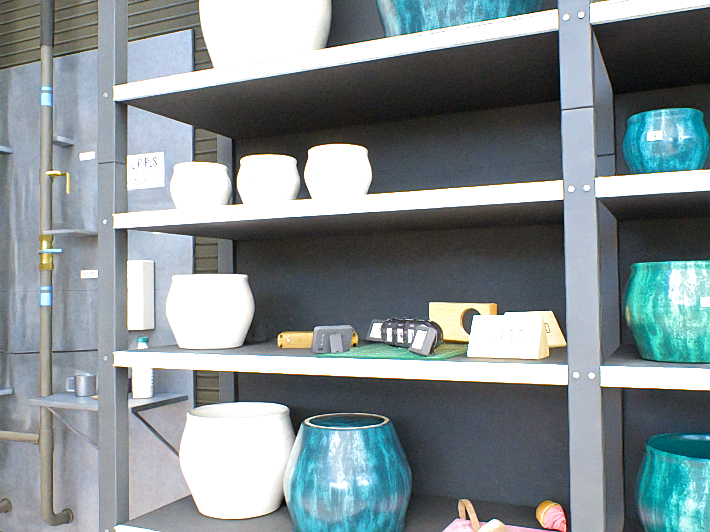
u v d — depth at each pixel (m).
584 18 1.330
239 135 2.244
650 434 1.767
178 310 1.796
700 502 1.287
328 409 2.145
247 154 2.291
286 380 2.208
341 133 2.151
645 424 1.772
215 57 1.872
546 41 1.422
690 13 1.280
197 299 1.782
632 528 1.696
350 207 1.522
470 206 1.436
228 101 1.840
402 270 2.057
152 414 2.463
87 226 2.613
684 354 1.312
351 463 1.614
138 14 2.565
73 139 2.649
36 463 2.692
